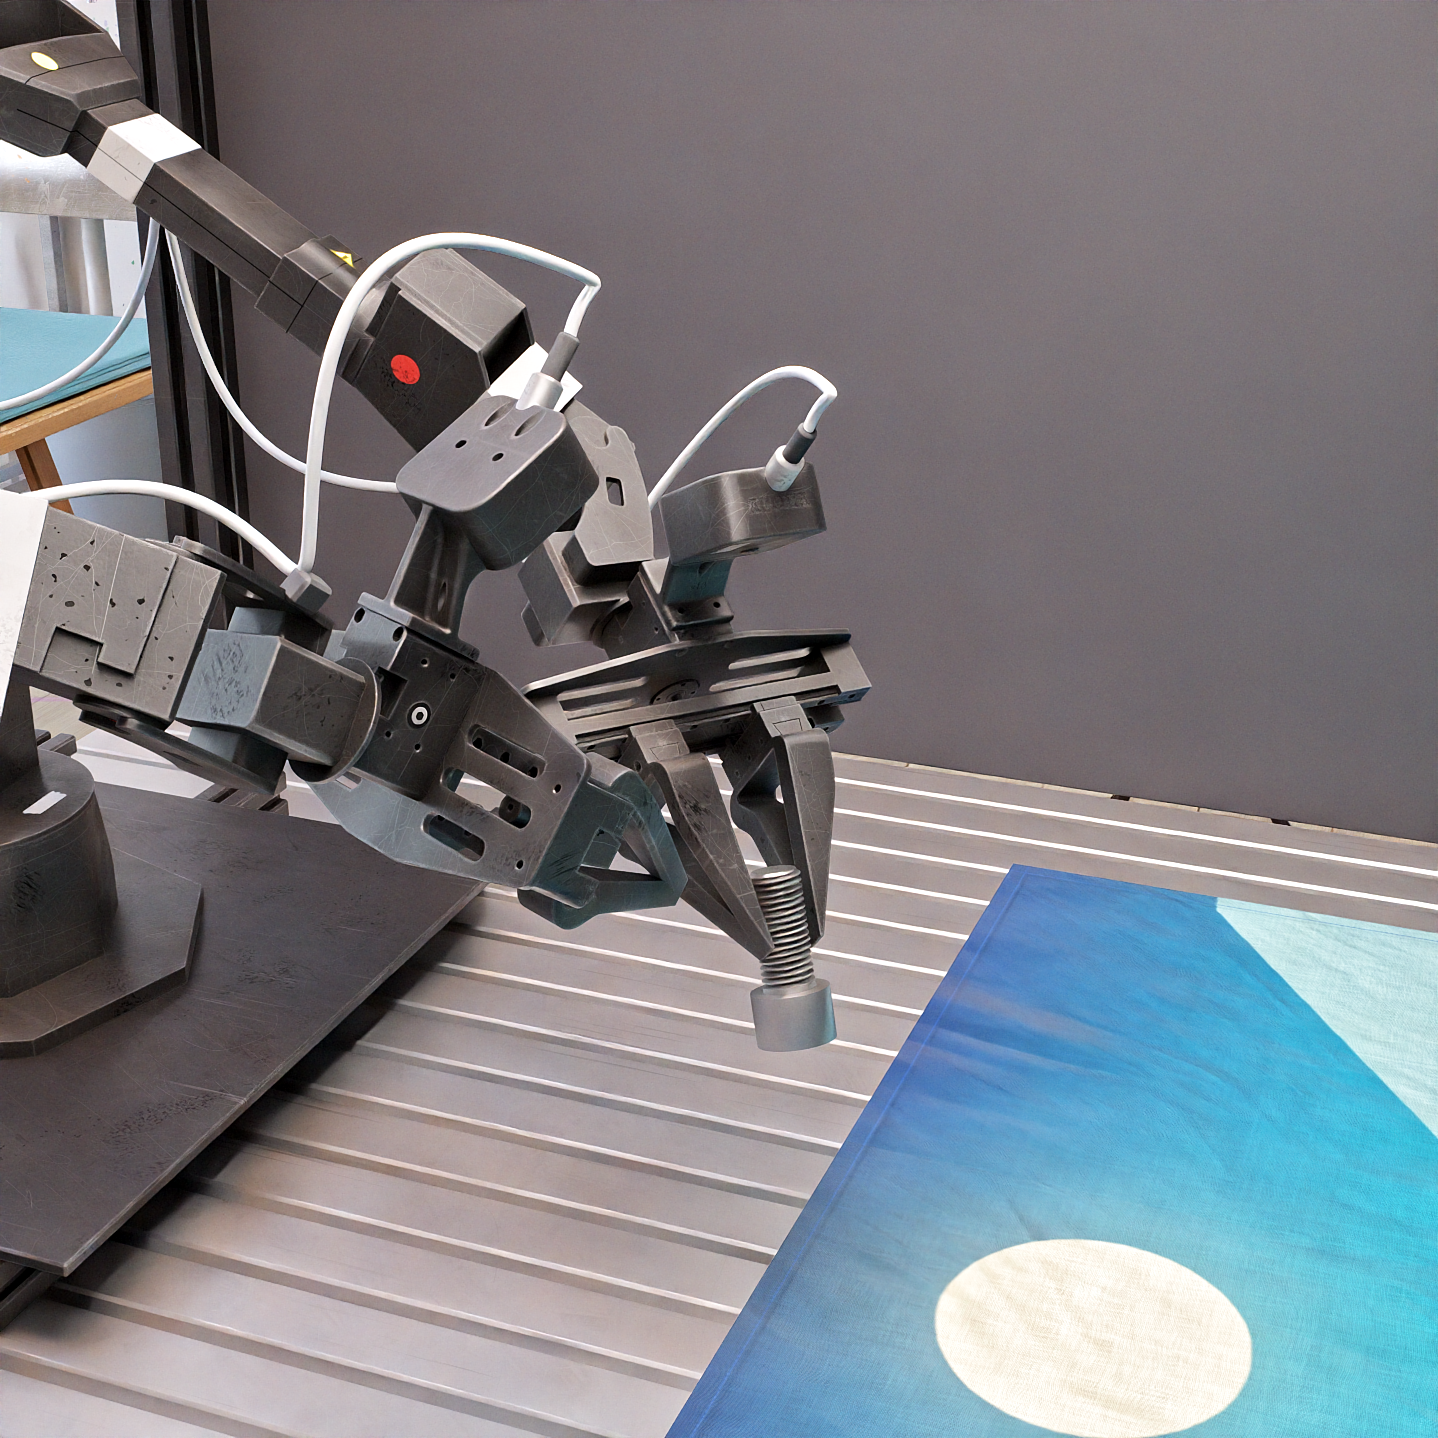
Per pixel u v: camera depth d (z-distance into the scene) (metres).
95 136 0.879
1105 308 1.225
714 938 1.171
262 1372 0.843
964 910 1.191
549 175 1.319
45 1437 0.810
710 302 1.310
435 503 0.668
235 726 0.643
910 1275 0.896
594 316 1.341
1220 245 1.191
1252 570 1.247
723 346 1.317
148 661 0.608
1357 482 1.209
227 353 1.433
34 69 0.864
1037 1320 0.870
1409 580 1.217
